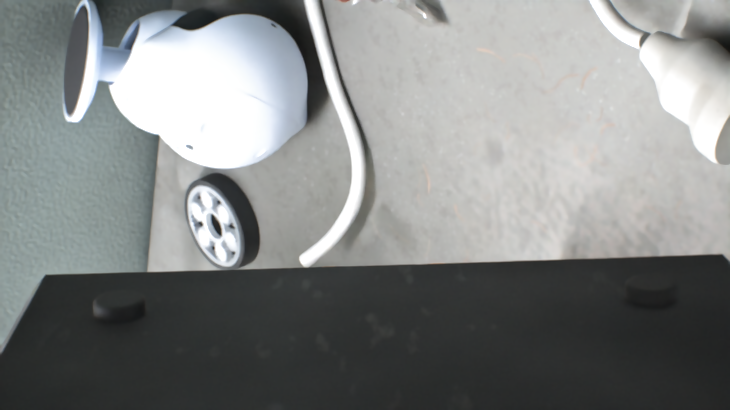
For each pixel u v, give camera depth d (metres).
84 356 0.158
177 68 0.638
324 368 0.153
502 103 0.595
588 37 0.548
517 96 0.587
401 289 0.174
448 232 0.649
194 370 0.154
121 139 0.793
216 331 0.164
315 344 0.159
